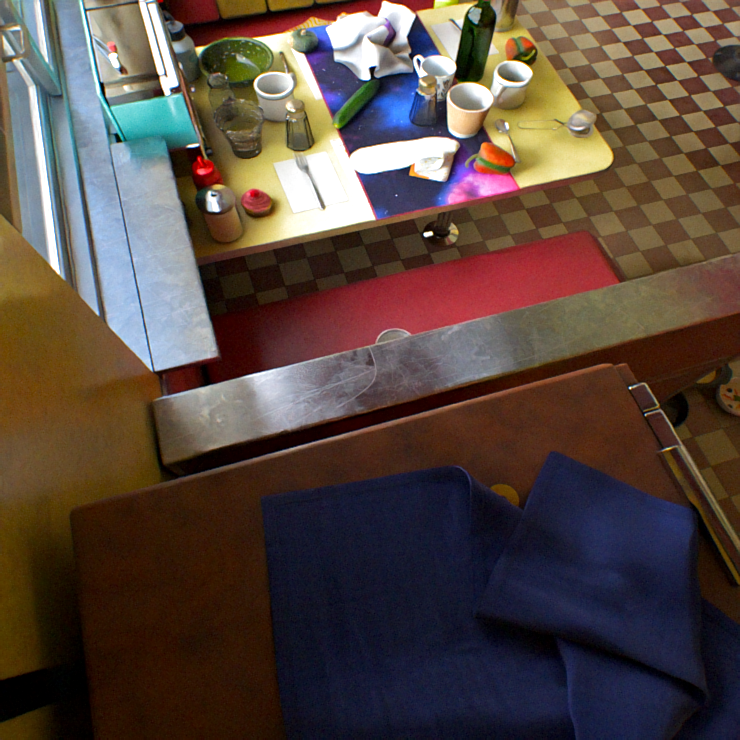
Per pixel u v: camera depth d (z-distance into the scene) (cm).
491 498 42.6
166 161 120.2
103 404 69.1
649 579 41.0
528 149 152.6
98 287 106.2
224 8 203.2
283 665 38.8
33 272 60.3
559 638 39.3
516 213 234.1
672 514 43.3
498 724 35.8
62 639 43.9
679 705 36.2
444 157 145.8
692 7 296.2
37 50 117.2
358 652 39.1
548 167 149.9
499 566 41.3
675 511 43.4
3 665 36.2
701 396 200.1
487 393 101.5
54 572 45.8
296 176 146.6
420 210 142.6
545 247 172.7
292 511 43.3
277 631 39.7
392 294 164.3
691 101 265.3
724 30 288.5
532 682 37.9
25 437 47.8
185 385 124.2
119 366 80.3
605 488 44.6
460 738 35.4
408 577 41.4
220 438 86.4
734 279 101.1
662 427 47.4
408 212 142.3
